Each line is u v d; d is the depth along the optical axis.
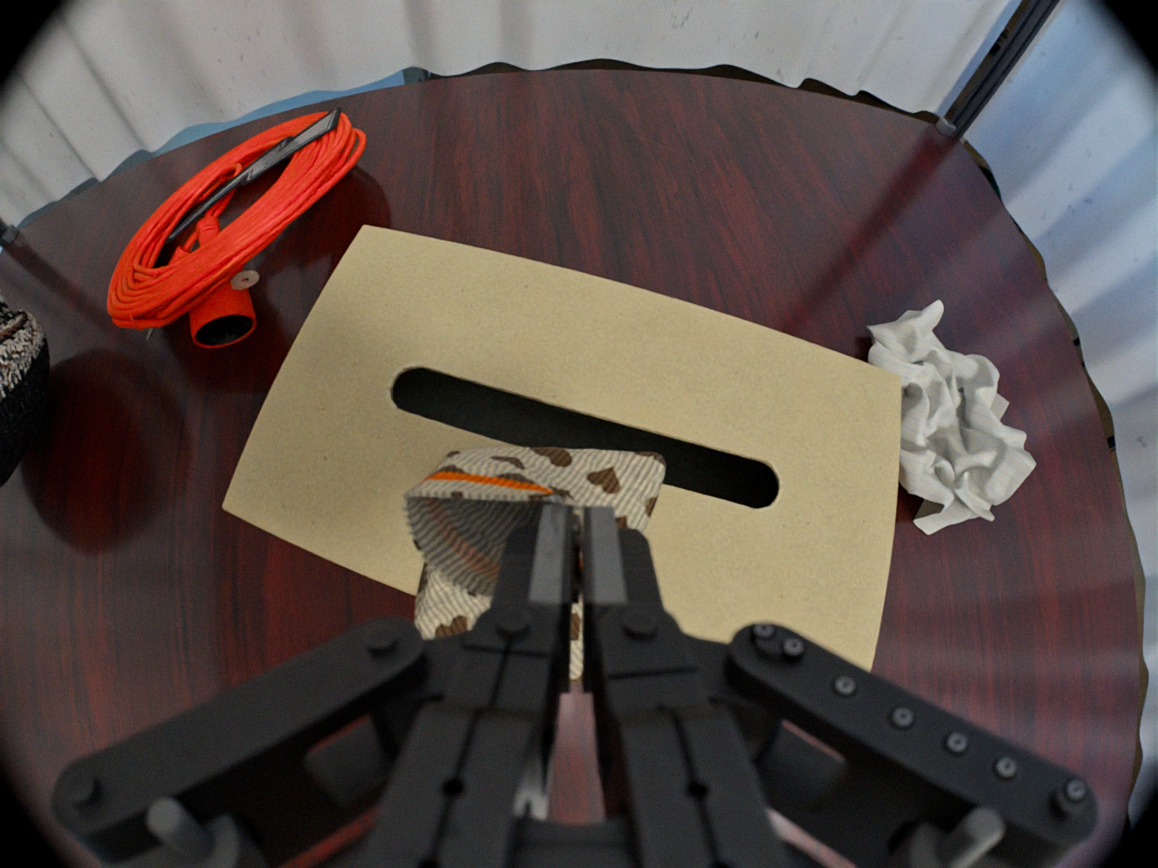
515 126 0.359
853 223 0.354
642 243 0.324
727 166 0.360
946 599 0.257
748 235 0.335
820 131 0.396
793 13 0.340
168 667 0.209
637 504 0.145
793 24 0.352
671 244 0.325
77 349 0.269
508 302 0.191
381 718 0.057
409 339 0.184
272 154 0.279
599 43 0.389
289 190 0.236
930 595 0.258
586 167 0.346
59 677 0.187
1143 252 0.240
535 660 0.059
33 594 0.202
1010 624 0.252
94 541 0.225
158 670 0.207
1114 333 0.298
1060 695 0.232
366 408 0.173
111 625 0.210
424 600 0.148
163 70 0.279
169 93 0.310
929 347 0.279
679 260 0.321
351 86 0.373
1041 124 0.323
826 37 0.377
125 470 0.244
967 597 0.258
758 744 0.059
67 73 0.206
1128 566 0.271
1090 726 0.220
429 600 0.147
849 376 0.188
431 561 0.114
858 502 0.170
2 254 0.301
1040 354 0.335
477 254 0.198
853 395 0.185
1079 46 0.220
